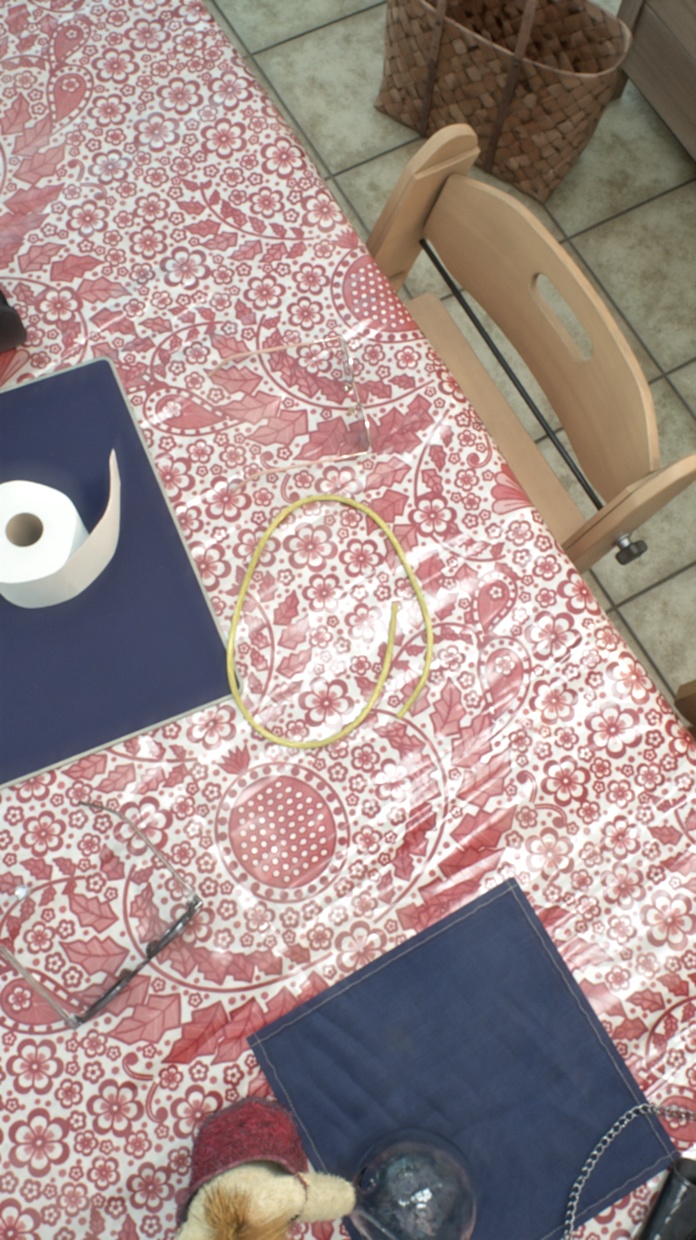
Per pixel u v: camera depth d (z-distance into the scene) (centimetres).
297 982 84.3
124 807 87.4
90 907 85.1
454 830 88.3
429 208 111.2
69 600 91.8
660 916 87.3
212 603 92.8
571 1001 84.9
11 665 89.9
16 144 105.2
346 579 94.1
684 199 197.8
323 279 102.6
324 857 87.1
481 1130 81.8
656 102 189.5
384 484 96.9
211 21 110.4
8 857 85.8
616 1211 80.7
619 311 190.4
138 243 102.7
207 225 103.6
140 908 85.2
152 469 95.7
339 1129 81.3
